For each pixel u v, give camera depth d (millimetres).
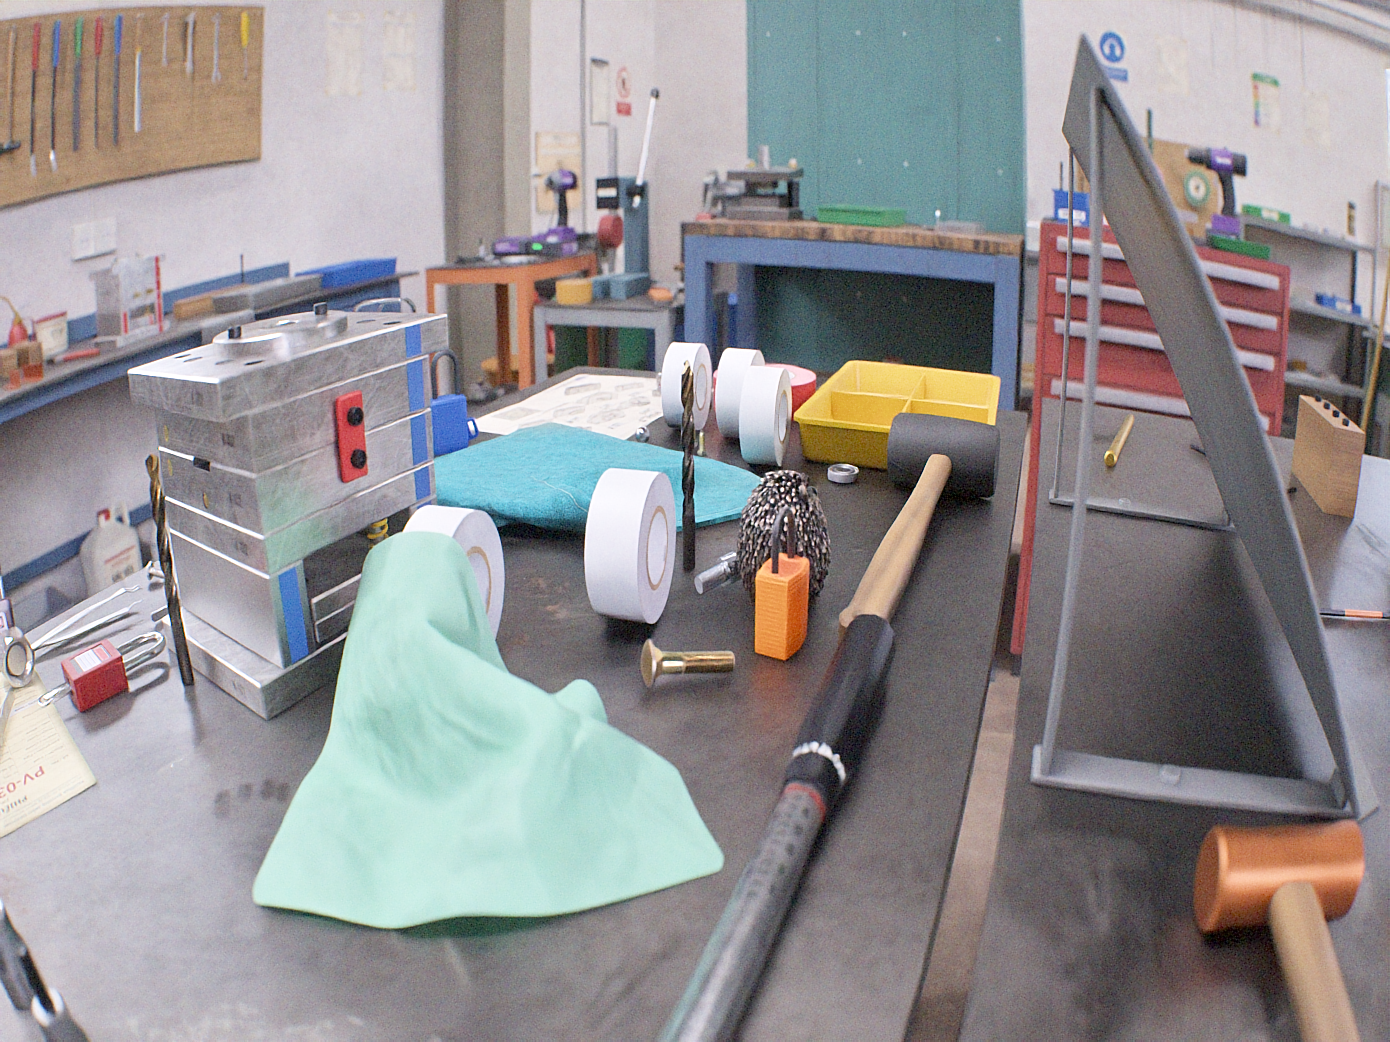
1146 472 792
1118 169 380
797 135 2547
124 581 615
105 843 329
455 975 300
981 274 1978
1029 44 4345
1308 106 3642
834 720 405
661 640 554
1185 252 283
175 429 476
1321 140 3656
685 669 501
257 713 456
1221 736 382
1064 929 285
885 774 421
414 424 542
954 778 414
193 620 511
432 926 323
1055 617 519
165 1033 241
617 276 2659
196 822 360
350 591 507
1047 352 1951
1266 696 409
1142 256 483
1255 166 3917
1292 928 225
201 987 268
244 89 2408
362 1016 274
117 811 354
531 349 2572
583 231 4416
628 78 5005
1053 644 487
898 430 793
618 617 560
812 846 375
